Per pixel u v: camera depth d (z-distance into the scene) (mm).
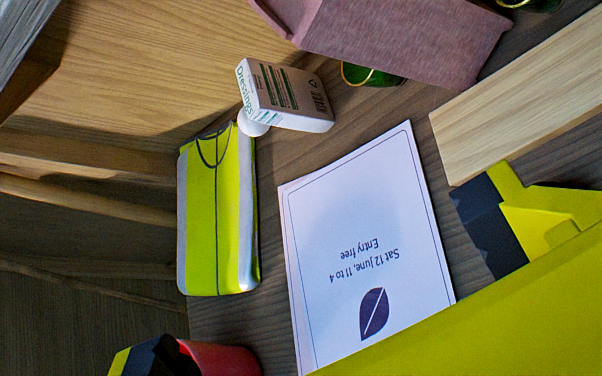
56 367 1296
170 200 1156
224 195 794
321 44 441
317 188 675
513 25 548
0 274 1333
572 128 478
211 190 821
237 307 730
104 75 724
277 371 646
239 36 704
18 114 770
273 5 468
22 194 899
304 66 755
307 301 637
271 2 471
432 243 542
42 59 671
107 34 653
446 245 535
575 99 462
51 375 1276
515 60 513
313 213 668
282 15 456
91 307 1447
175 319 1586
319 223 657
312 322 623
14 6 221
